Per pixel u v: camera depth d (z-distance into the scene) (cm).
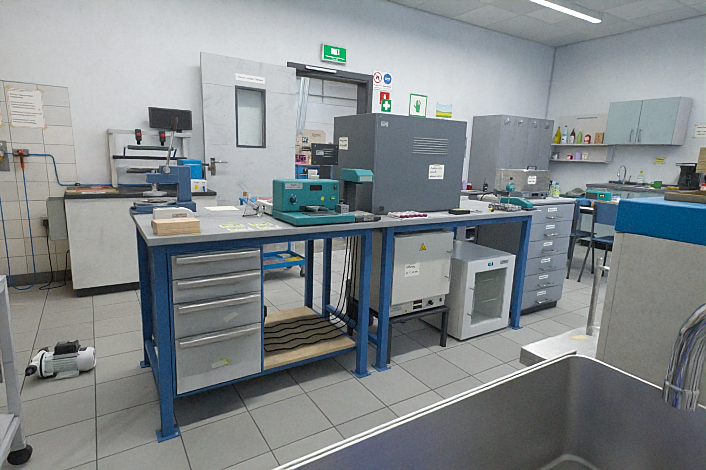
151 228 172.5
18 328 273.8
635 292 75.0
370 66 493.0
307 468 46.9
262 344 192.7
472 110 596.6
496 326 292.0
